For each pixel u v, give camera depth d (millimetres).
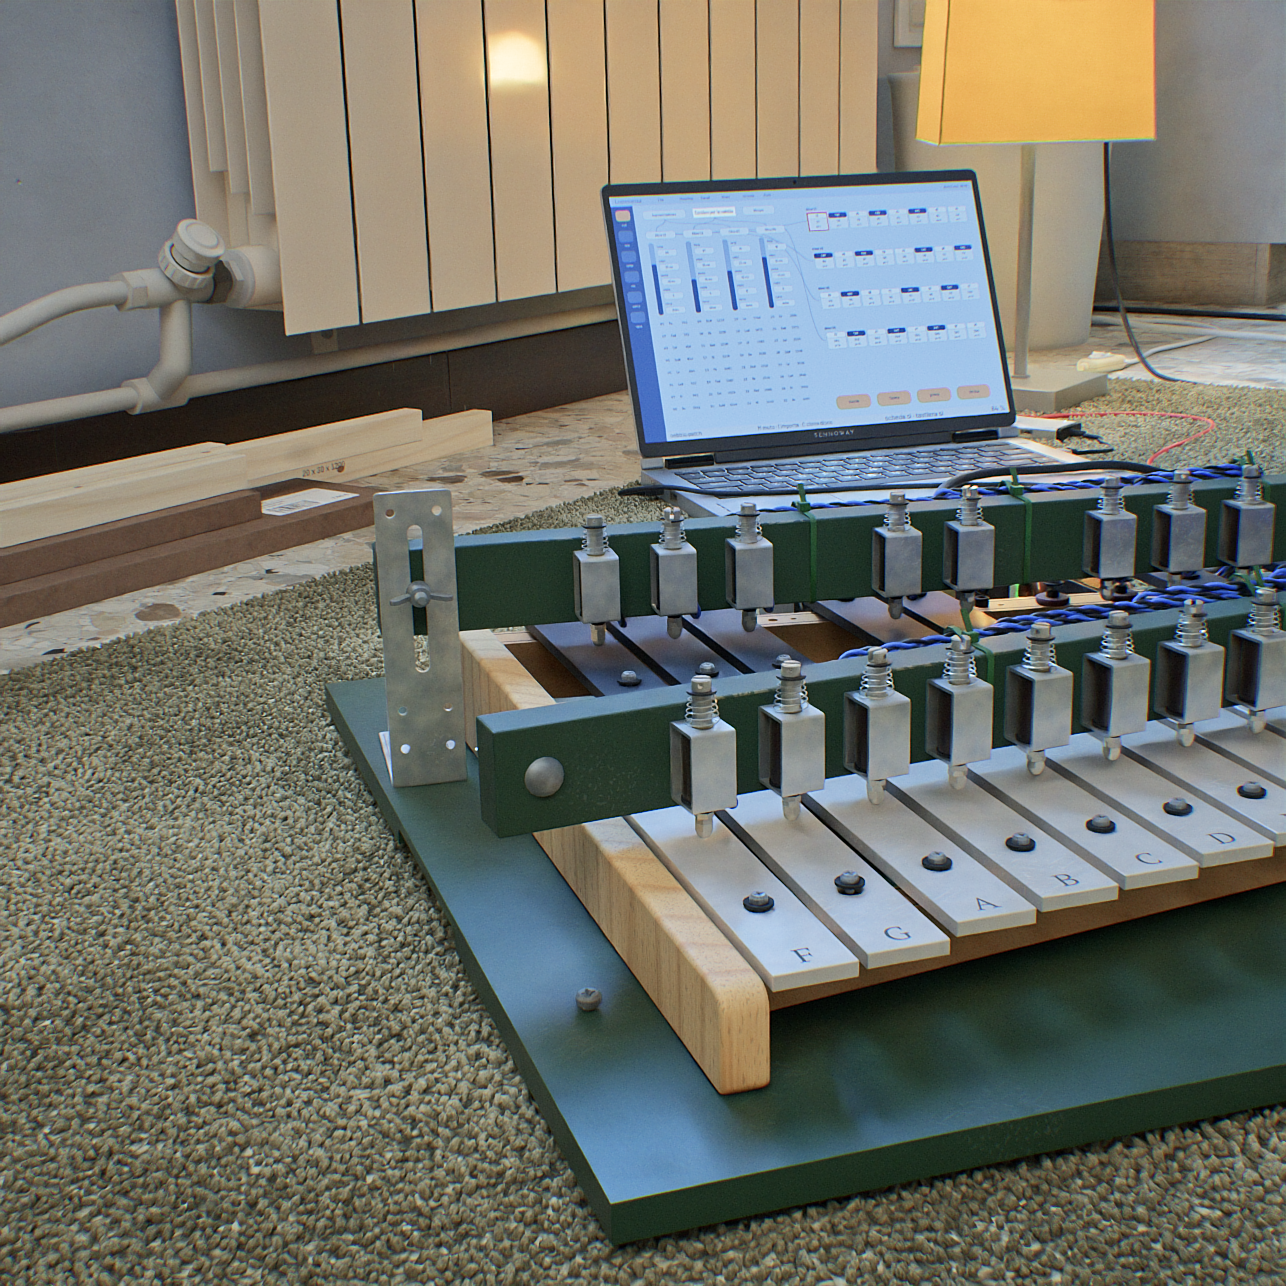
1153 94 1549
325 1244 483
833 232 1439
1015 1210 490
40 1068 575
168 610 1125
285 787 797
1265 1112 529
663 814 622
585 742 577
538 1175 510
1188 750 669
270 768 816
